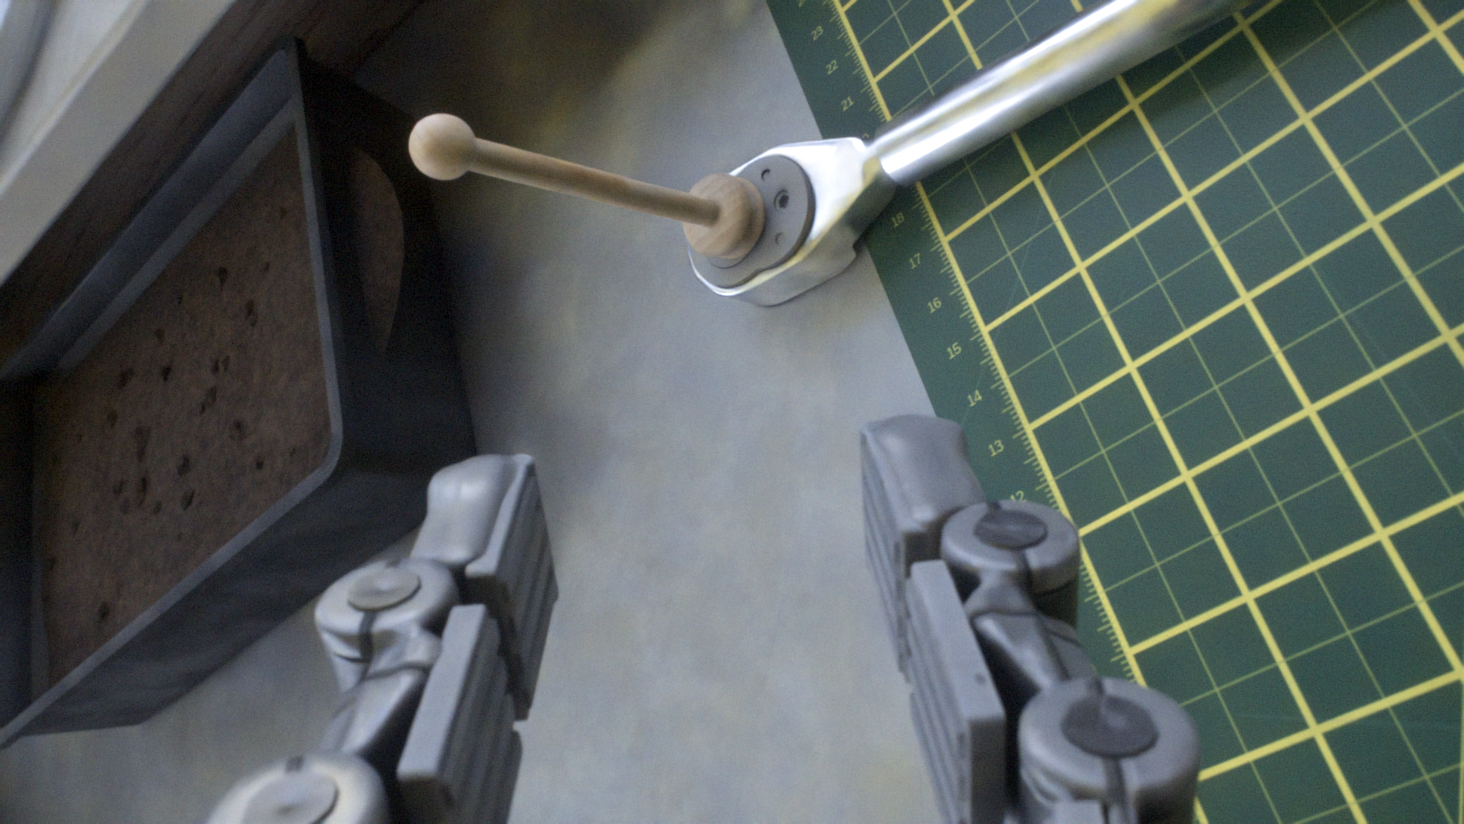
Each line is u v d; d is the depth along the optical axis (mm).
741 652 304
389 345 378
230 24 455
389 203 385
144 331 484
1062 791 100
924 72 298
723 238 293
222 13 386
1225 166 244
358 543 399
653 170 360
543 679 350
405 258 404
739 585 309
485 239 409
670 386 338
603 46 387
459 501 150
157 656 434
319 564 404
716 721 305
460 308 411
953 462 150
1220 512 231
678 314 342
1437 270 215
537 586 155
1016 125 266
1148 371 246
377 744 114
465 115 431
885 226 297
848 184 286
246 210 446
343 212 390
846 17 318
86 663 420
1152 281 249
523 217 398
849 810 275
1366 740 208
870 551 165
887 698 274
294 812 103
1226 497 231
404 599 131
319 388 385
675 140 356
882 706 275
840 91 314
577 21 399
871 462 155
